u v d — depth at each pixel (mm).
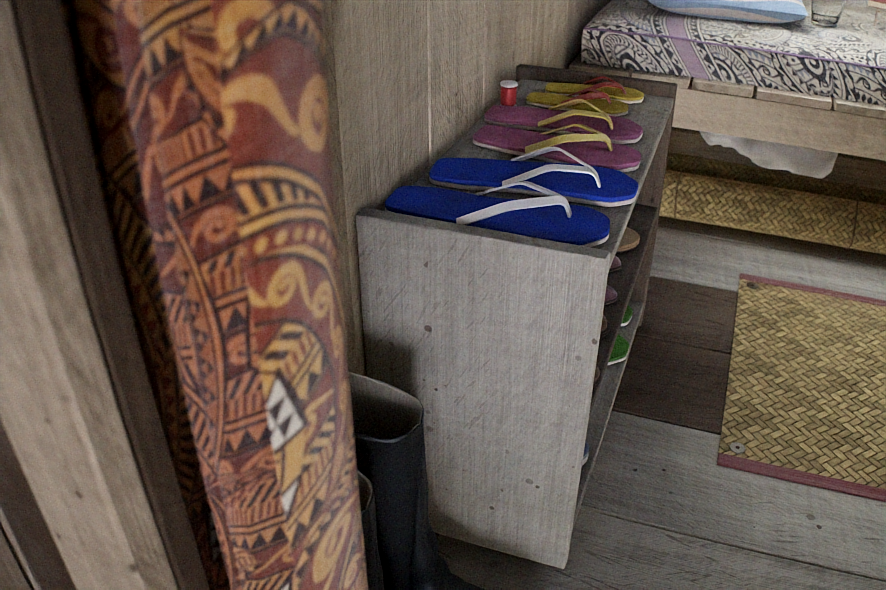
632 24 1784
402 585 960
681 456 1314
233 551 500
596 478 1274
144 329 415
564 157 1098
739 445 1327
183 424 462
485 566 1123
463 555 1141
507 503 1085
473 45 1220
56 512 394
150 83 327
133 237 391
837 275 1827
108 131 360
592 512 1211
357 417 925
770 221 1940
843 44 1659
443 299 944
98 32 339
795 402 1425
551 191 943
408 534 913
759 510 1205
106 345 347
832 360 1534
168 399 445
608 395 1359
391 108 975
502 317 925
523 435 1009
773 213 1929
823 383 1472
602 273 847
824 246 1952
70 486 371
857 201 1882
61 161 300
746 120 1755
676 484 1259
